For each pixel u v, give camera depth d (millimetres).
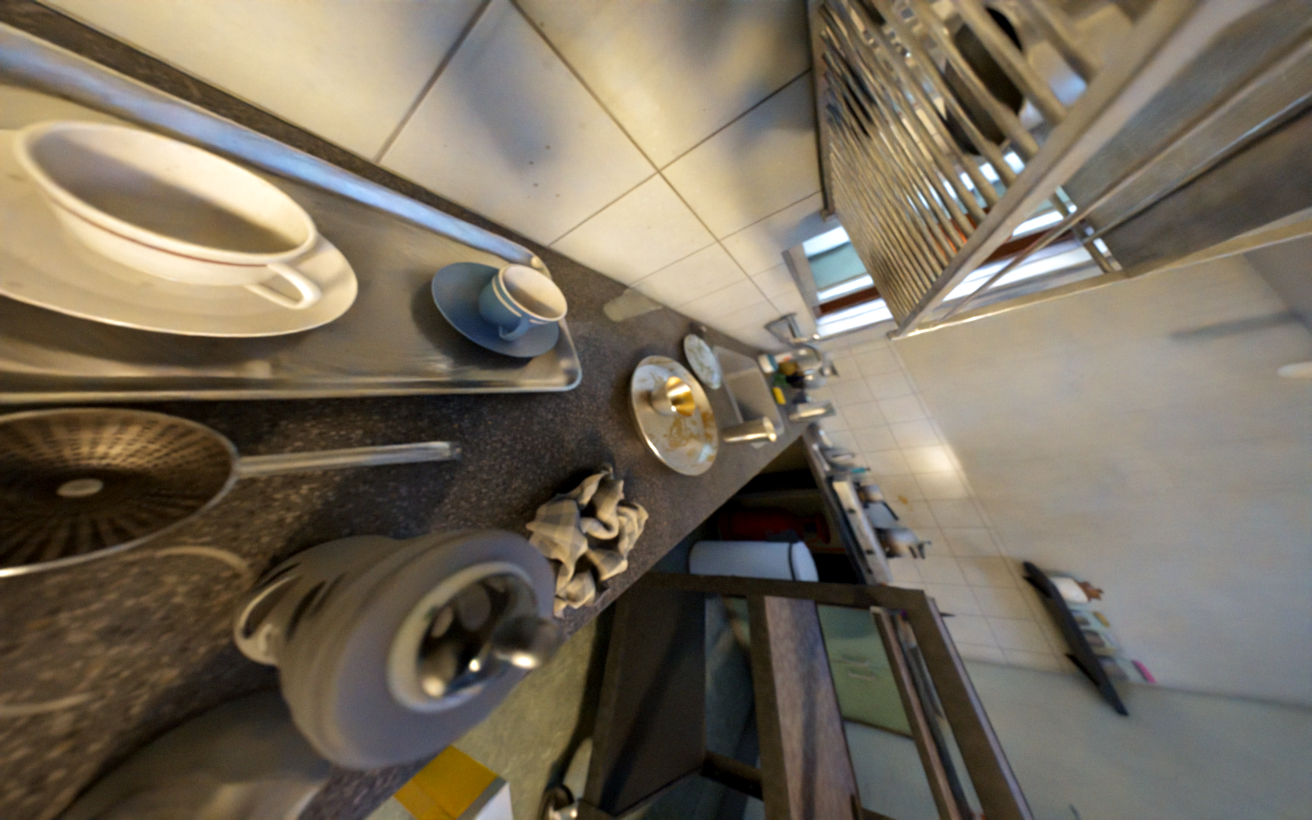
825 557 2050
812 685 935
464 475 255
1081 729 1318
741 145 360
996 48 119
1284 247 1219
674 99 295
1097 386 1532
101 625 126
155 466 148
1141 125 281
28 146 114
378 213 281
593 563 304
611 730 876
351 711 79
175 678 133
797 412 1507
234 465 148
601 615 1203
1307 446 1256
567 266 494
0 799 103
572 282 488
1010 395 1682
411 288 279
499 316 296
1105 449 1515
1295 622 1261
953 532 1780
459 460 256
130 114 182
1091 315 1547
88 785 114
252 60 215
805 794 699
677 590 1318
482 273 329
